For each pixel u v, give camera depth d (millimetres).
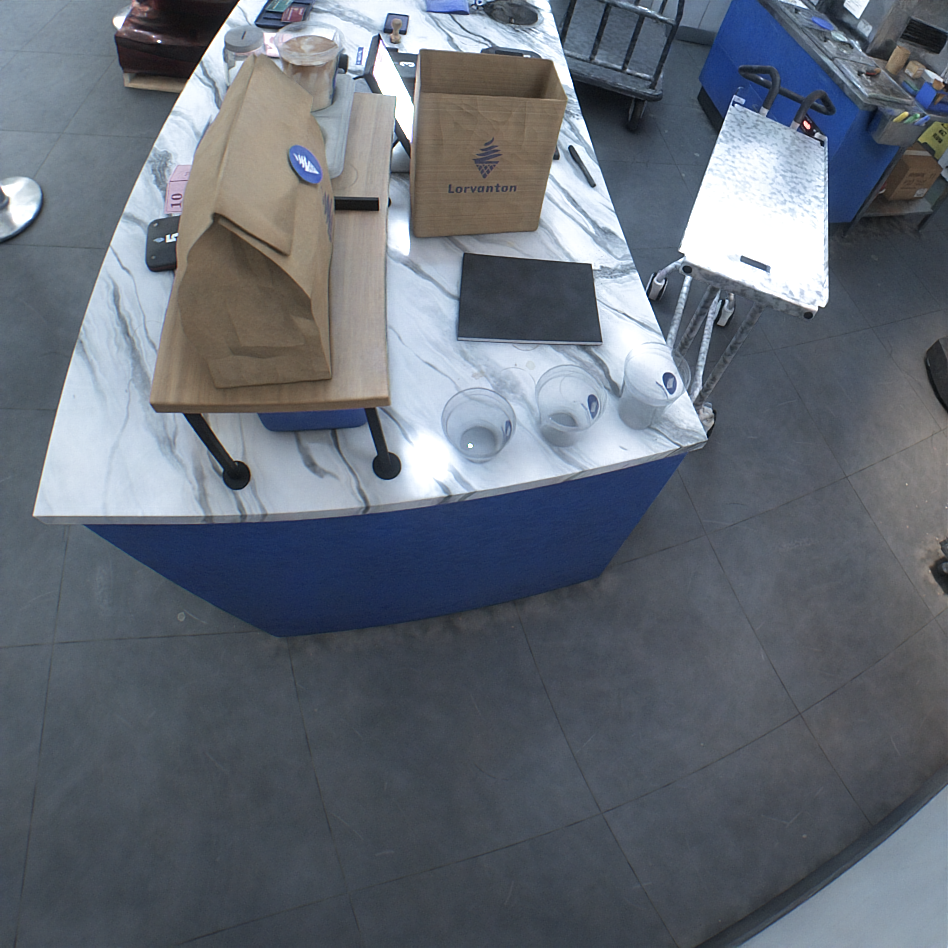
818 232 1369
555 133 822
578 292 864
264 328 314
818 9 3322
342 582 560
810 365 2201
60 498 194
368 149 608
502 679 851
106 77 1192
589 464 652
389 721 629
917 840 700
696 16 4105
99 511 221
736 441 1752
